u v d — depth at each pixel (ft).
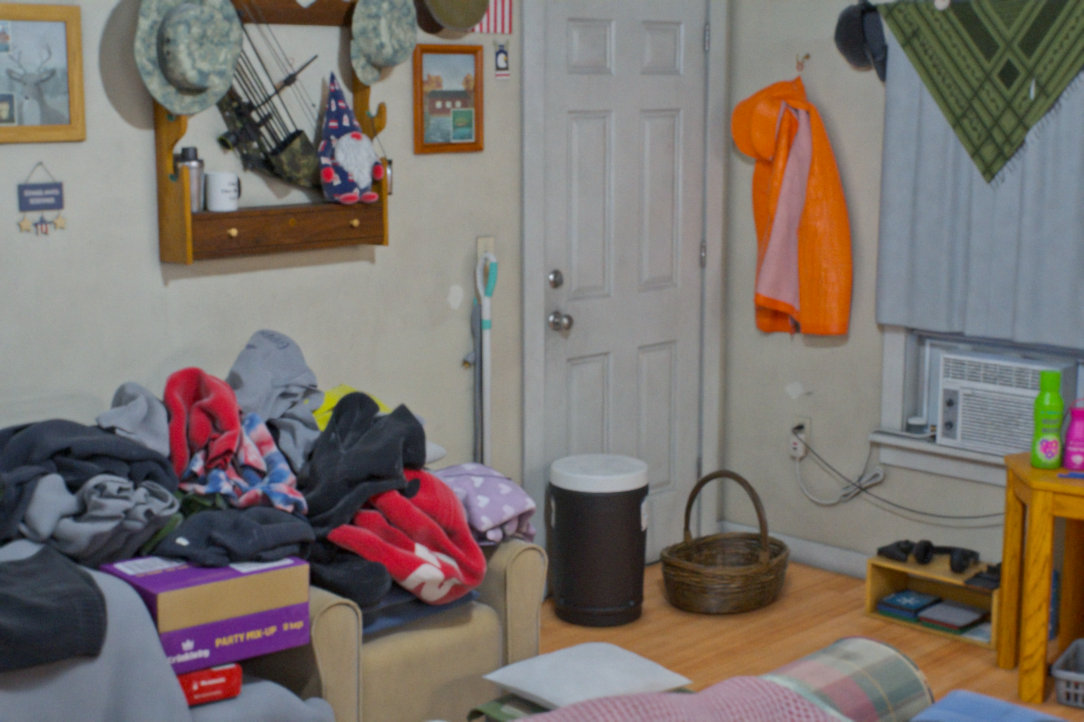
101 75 12.837
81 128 12.685
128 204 13.151
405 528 11.918
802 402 18.471
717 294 18.843
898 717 9.136
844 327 17.612
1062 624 15.777
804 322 17.812
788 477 18.742
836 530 18.353
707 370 18.878
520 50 16.143
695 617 16.802
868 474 17.852
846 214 17.616
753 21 18.309
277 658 11.725
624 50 17.259
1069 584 15.652
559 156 16.731
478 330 15.984
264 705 10.750
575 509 16.259
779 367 18.641
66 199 12.746
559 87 16.610
